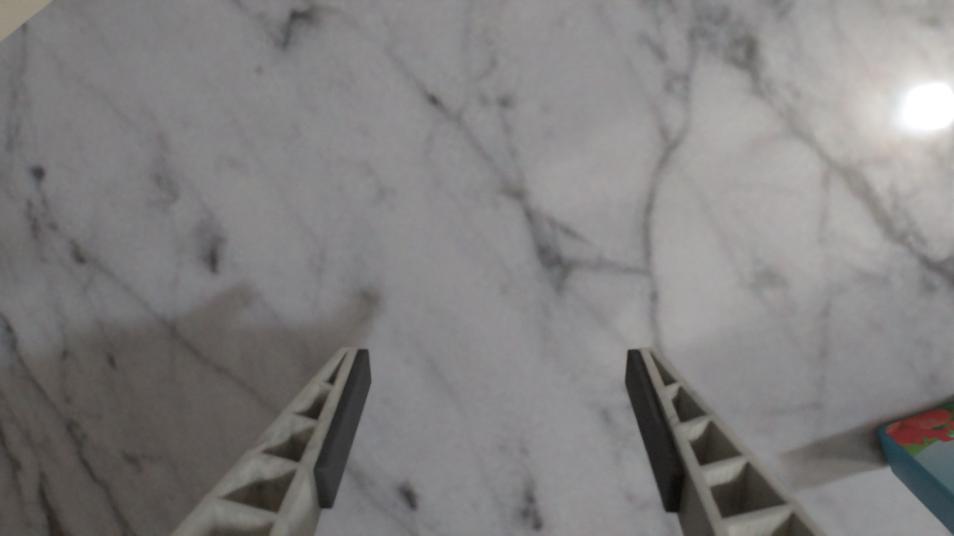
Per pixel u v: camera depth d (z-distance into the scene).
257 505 0.091
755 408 0.273
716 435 0.093
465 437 0.298
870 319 0.259
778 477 0.275
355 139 0.287
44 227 0.323
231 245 0.305
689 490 0.084
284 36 0.286
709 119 0.259
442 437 0.301
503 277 0.284
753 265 0.264
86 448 0.338
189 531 0.076
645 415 0.100
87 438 0.337
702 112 0.259
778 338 0.267
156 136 0.304
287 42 0.286
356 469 0.311
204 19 0.291
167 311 0.317
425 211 0.286
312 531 0.087
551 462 0.293
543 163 0.274
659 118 0.263
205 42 0.293
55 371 0.335
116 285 0.320
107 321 0.324
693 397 0.100
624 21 0.259
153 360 0.323
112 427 0.333
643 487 0.287
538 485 0.296
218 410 0.320
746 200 0.261
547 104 0.270
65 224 0.320
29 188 0.321
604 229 0.273
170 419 0.326
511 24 0.267
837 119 0.251
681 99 0.260
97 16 0.301
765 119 0.255
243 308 0.309
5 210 0.326
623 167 0.268
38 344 0.334
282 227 0.299
